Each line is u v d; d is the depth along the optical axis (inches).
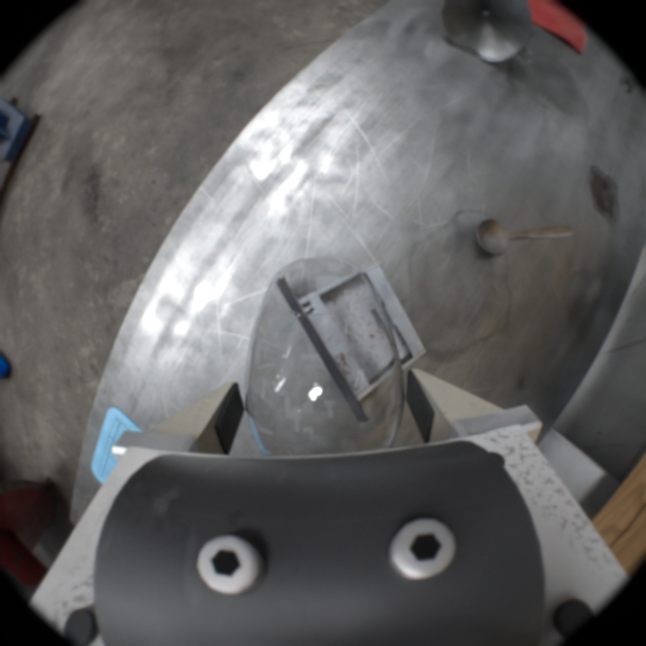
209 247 12.76
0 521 35.41
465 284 12.05
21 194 48.62
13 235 50.55
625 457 9.04
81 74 42.25
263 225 12.43
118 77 42.20
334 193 11.99
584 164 10.23
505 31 8.10
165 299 13.29
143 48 40.61
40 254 50.13
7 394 59.28
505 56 9.09
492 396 12.62
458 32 9.38
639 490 5.02
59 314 51.52
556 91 9.59
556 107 9.84
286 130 11.70
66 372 53.53
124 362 14.03
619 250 10.68
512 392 12.51
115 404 14.53
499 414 2.95
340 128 11.50
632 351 12.16
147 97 42.86
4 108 38.90
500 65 9.85
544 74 9.48
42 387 55.66
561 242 11.20
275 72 40.76
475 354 12.43
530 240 11.41
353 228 12.15
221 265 12.83
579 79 9.05
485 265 11.84
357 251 12.27
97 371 52.21
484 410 3.34
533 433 2.65
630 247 10.50
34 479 64.56
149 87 42.44
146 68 41.62
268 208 12.31
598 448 11.39
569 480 9.25
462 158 11.20
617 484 6.54
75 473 59.11
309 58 39.79
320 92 11.26
